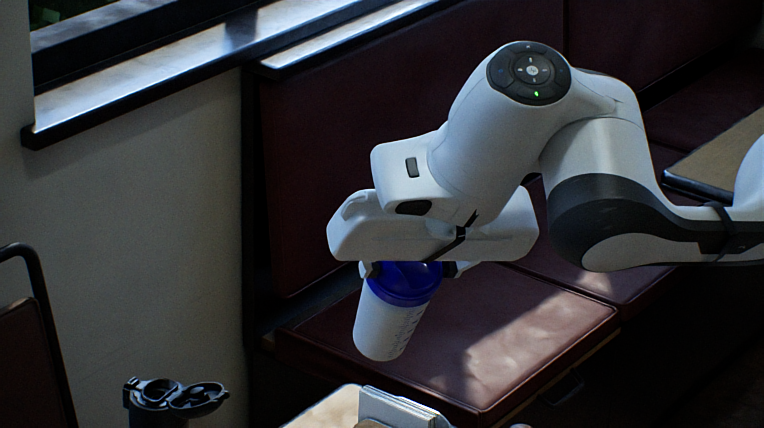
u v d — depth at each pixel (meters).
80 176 2.567
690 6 3.916
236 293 2.972
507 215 1.609
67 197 2.558
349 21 2.945
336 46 2.852
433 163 1.521
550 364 2.909
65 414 2.370
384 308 1.692
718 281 3.446
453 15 3.150
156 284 2.787
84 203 2.592
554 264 3.217
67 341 2.652
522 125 1.434
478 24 3.223
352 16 2.960
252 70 2.781
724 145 3.028
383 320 1.710
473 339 2.943
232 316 2.982
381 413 2.089
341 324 2.989
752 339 3.817
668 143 3.747
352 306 3.046
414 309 1.692
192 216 2.812
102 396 2.759
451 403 2.764
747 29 4.306
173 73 2.638
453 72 3.195
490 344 2.935
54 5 3.161
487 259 1.659
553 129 1.462
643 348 3.235
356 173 3.005
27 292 2.548
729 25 4.095
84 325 2.673
